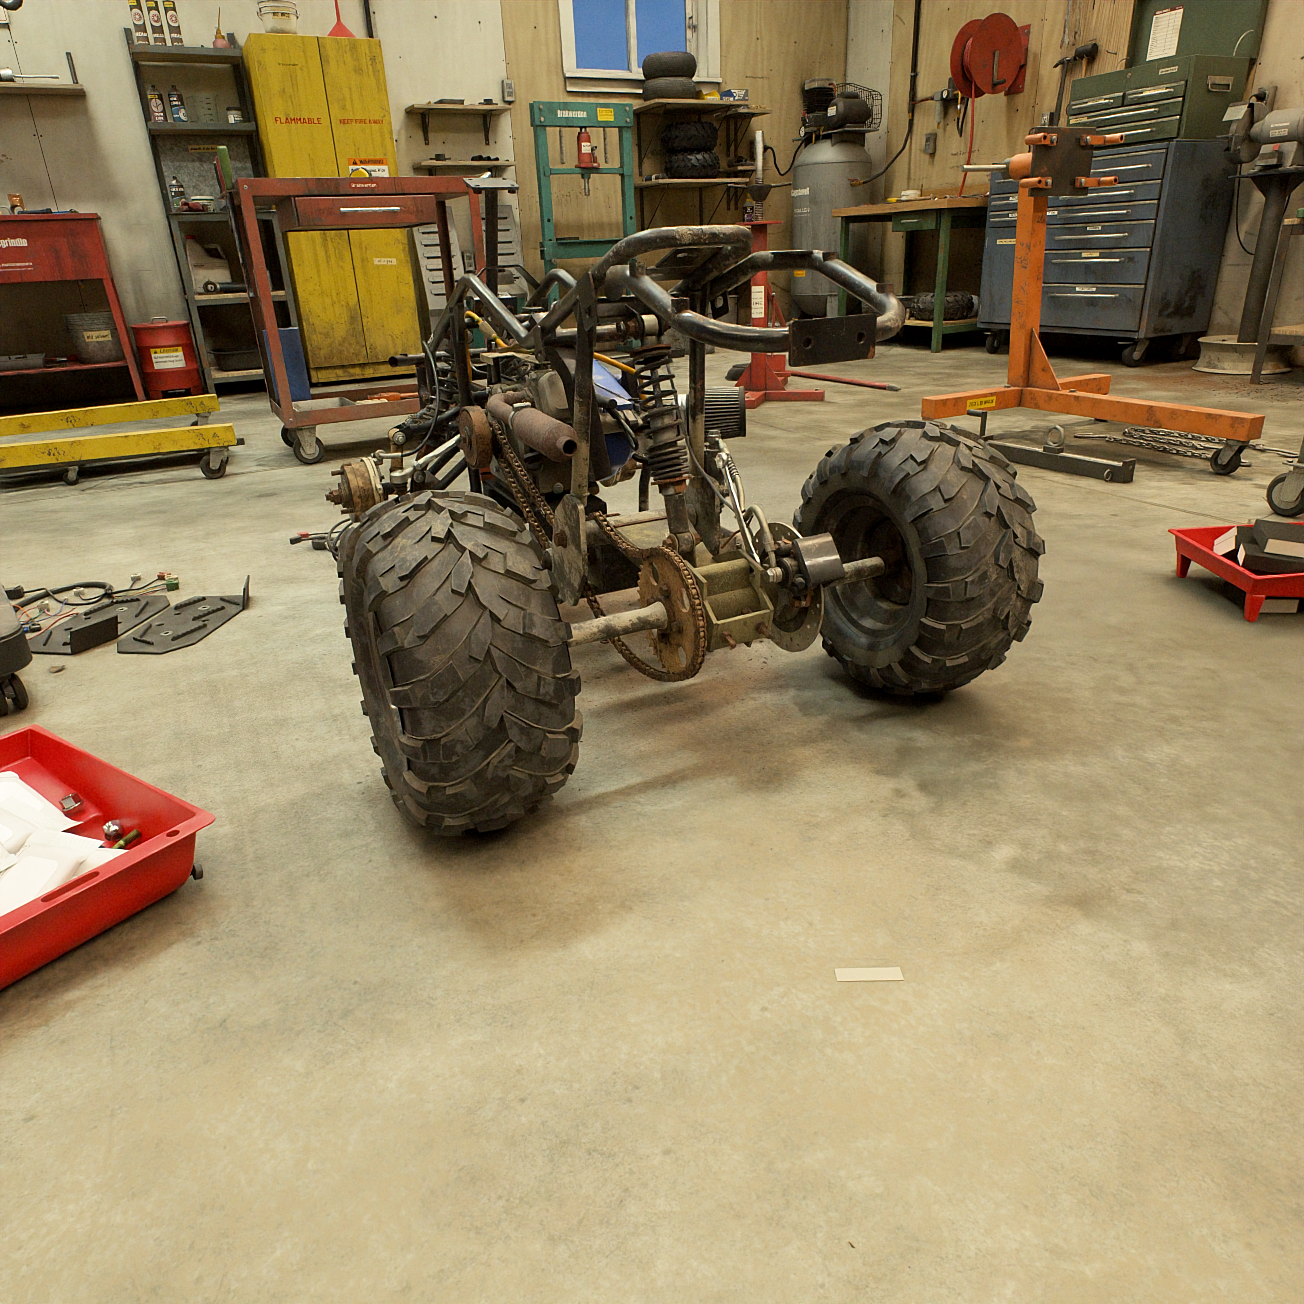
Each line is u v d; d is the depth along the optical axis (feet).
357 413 10.107
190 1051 2.597
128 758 4.185
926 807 3.553
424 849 3.441
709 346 18.791
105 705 4.710
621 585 4.609
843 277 3.197
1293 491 6.700
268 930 3.058
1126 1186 2.115
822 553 3.696
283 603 6.020
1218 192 13.683
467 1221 2.104
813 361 2.757
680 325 2.748
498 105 17.601
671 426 3.806
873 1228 2.050
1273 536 5.118
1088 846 3.283
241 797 3.835
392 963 2.889
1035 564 3.881
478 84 17.324
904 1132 2.267
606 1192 2.156
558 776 3.197
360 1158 2.265
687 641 3.675
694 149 19.077
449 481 5.879
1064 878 3.127
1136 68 13.422
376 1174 2.222
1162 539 6.461
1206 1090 2.340
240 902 3.200
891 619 4.280
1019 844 3.311
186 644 5.392
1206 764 3.748
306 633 5.512
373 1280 1.992
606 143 17.892
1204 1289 1.902
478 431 4.989
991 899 3.046
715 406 4.791
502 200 18.209
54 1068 2.564
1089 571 5.921
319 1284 1.989
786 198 20.954
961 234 18.666
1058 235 14.875
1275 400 11.253
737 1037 2.561
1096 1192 2.105
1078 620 5.185
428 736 2.885
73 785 3.684
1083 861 3.207
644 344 3.797
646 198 19.498
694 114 19.360
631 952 2.889
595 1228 2.077
